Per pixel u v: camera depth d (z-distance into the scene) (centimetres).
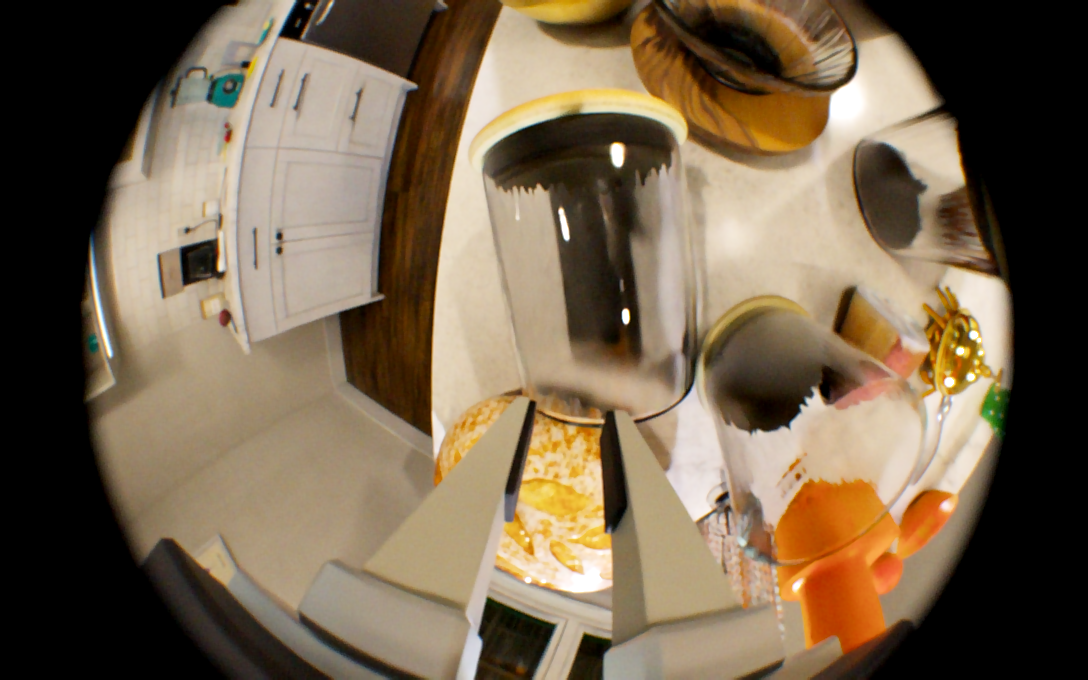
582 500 16.4
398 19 61.2
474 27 80.5
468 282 23.1
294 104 51.9
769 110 9.0
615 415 7.2
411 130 111.9
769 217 13.7
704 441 20.4
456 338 25.4
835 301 13.2
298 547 77.4
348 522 104.3
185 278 49.5
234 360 98.9
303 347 153.1
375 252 141.5
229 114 41.4
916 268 8.2
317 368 169.7
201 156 39.4
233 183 44.9
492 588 105.8
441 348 26.4
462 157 19.5
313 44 39.5
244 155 44.6
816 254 13.0
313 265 99.1
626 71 13.3
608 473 5.9
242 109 34.0
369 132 94.6
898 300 10.1
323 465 127.8
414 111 107.5
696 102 10.7
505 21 13.6
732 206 14.5
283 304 88.5
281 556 67.7
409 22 67.2
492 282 22.3
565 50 13.8
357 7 40.0
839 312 13.3
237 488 80.7
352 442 152.8
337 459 136.3
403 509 125.0
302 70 44.4
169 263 34.9
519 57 14.9
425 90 101.4
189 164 34.6
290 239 81.8
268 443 119.2
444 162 112.8
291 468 114.3
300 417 151.1
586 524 16.1
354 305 131.6
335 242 106.1
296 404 154.3
